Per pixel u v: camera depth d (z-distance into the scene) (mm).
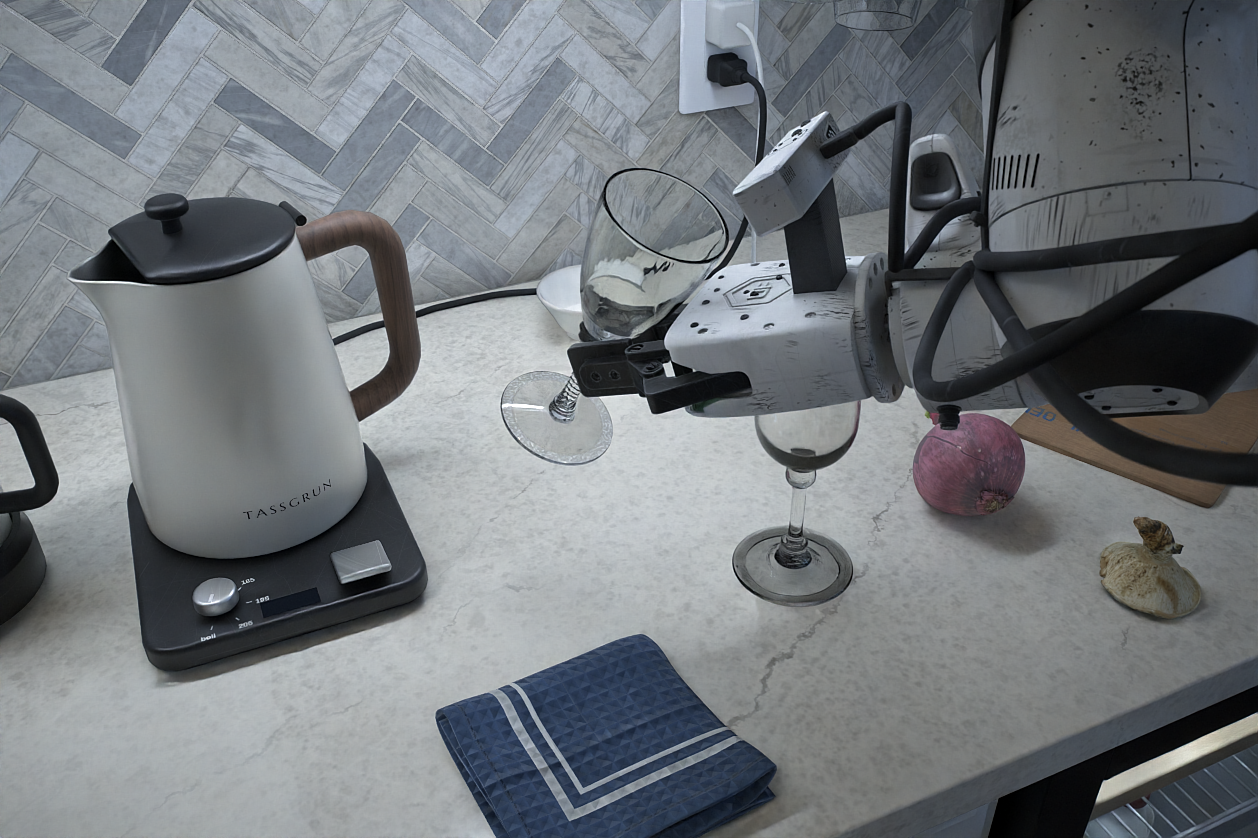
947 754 589
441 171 970
